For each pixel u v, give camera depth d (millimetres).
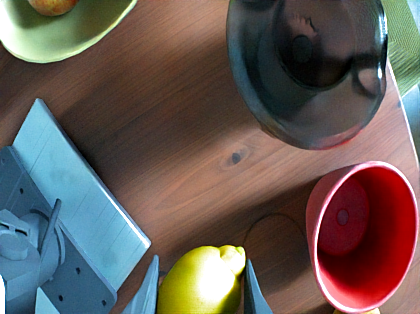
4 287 214
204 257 212
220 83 364
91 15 348
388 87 355
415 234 269
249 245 373
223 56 362
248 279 206
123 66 367
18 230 272
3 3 311
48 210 357
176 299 203
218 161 369
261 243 372
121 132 371
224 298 204
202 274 204
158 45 364
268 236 371
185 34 362
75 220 366
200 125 367
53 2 308
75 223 366
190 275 205
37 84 373
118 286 368
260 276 374
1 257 234
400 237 293
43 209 356
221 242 374
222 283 205
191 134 368
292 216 369
